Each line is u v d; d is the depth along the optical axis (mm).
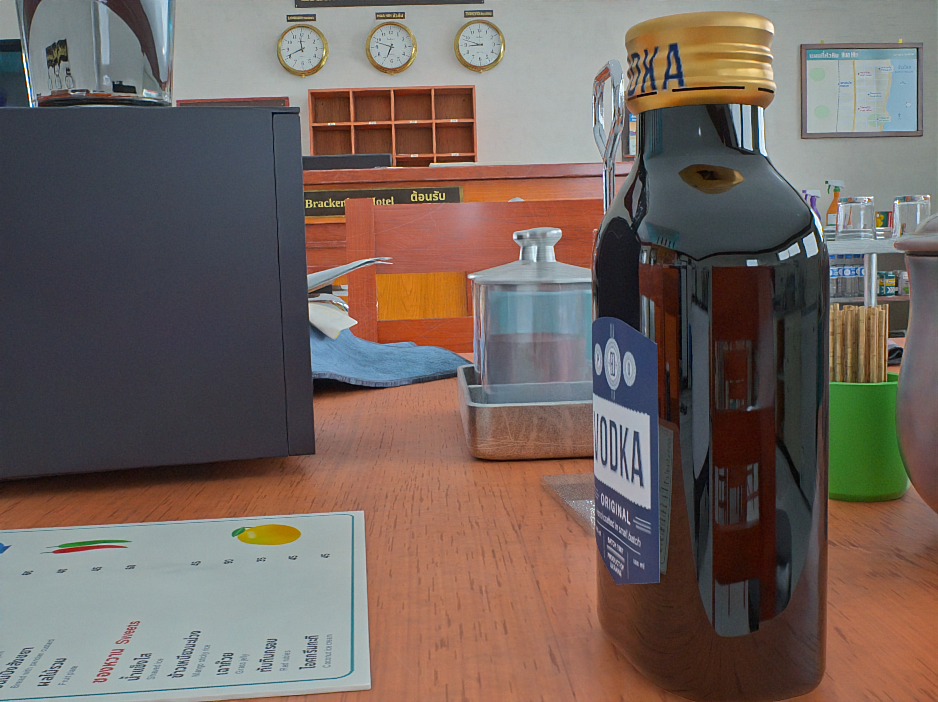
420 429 532
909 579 276
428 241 1192
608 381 225
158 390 410
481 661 232
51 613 266
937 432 279
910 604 257
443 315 3233
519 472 424
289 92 5191
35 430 399
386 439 507
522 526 342
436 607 268
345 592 277
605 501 231
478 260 1204
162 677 224
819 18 5273
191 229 408
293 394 424
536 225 1206
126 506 386
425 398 641
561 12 5212
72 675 226
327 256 3202
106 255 400
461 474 424
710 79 204
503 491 392
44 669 229
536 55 5228
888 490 357
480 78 5227
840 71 5297
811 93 5302
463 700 212
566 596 273
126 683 221
